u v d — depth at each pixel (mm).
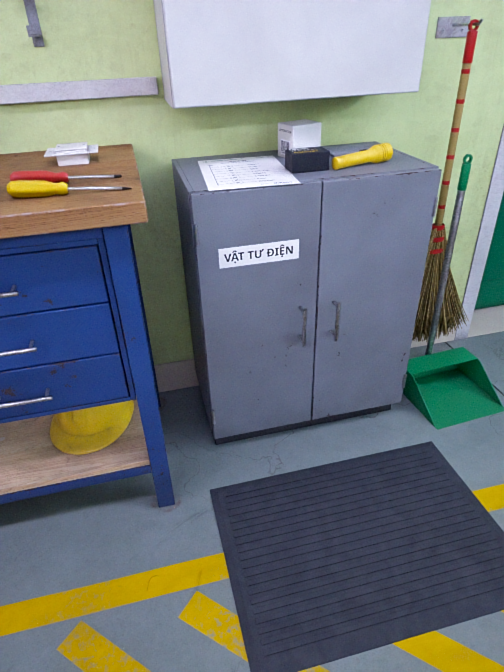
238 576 1148
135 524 1287
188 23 1025
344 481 1374
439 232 1561
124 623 1072
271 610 1078
